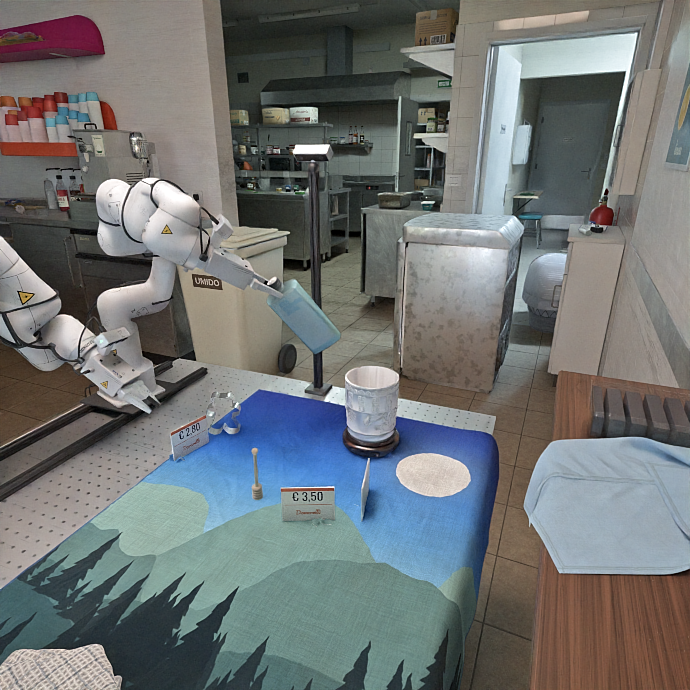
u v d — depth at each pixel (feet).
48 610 2.393
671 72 6.920
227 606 2.400
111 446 3.709
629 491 1.973
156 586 2.511
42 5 11.063
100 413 4.178
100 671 2.034
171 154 11.010
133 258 10.116
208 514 2.999
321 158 3.762
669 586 1.554
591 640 1.383
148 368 4.222
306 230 19.441
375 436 3.487
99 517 2.987
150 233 2.931
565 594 1.522
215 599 2.437
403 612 2.359
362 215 14.424
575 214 29.531
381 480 3.305
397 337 10.141
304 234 19.412
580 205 29.269
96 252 10.440
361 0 21.170
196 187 11.036
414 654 2.155
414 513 3.005
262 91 26.602
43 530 2.896
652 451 2.203
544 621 1.436
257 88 29.452
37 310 3.172
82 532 2.872
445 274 9.273
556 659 1.331
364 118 27.463
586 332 9.477
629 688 1.264
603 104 27.225
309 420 4.042
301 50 27.535
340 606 2.396
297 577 2.558
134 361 4.151
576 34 11.003
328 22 24.700
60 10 10.917
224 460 3.526
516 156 21.283
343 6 21.802
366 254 14.779
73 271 10.922
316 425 3.971
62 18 10.783
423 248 9.279
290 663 2.135
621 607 1.482
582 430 2.407
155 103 10.733
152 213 3.123
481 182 13.239
